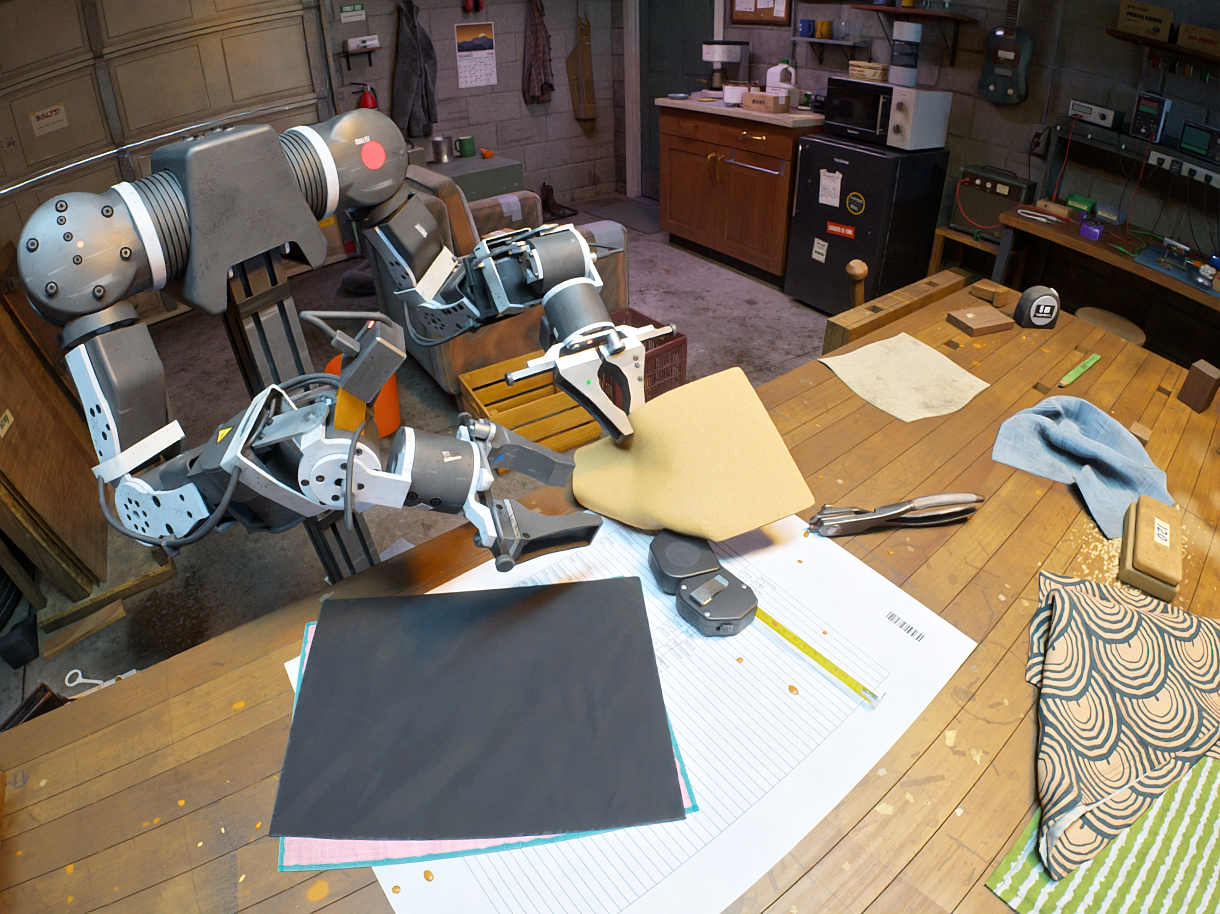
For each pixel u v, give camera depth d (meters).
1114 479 0.578
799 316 2.910
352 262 3.775
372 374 0.363
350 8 3.050
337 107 3.233
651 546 0.511
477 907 0.305
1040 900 0.273
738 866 0.323
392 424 2.191
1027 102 2.145
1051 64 1.982
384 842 0.334
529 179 4.366
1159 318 2.016
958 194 2.374
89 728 0.376
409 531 1.801
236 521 0.441
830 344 0.927
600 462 0.599
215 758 0.372
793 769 0.374
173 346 2.941
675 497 0.522
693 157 3.228
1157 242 1.795
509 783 0.371
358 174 0.579
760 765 0.378
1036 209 1.983
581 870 0.325
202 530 0.382
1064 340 0.863
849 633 0.461
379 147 0.591
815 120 2.656
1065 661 0.393
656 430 0.551
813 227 2.718
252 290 0.541
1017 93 2.104
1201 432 0.653
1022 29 1.962
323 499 0.386
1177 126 1.665
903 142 2.314
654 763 0.382
